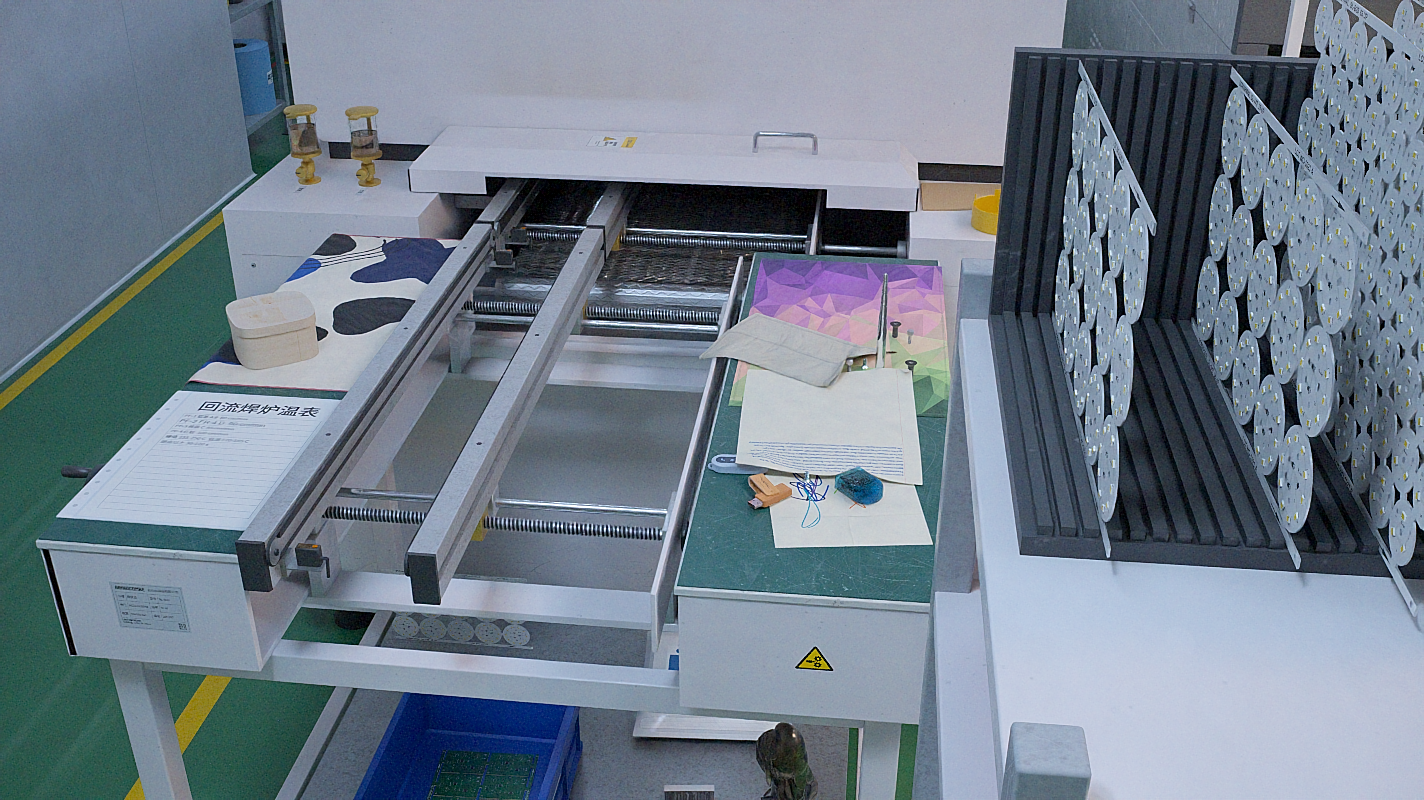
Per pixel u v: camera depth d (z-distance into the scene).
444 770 2.119
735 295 2.141
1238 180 0.764
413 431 2.497
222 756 2.470
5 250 3.772
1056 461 0.663
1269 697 0.533
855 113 2.409
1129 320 0.572
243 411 1.752
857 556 1.470
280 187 2.433
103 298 4.261
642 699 1.542
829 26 2.345
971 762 0.790
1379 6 3.102
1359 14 0.653
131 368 3.838
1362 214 0.641
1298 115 0.744
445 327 2.049
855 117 2.412
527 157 2.375
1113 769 0.499
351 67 2.475
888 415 1.743
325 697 2.614
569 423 2.451
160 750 1.663
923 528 1.517
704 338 2.379
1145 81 0.745
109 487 1.589
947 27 2.322
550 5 2.383
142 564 1.495
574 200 2.721
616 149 2.377
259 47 5.464
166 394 3.700
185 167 4.766
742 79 2.404
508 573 2.618
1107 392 0.736
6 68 3.723
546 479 2.511
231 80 5.072
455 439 2.494
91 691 2.624
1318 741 0.511
